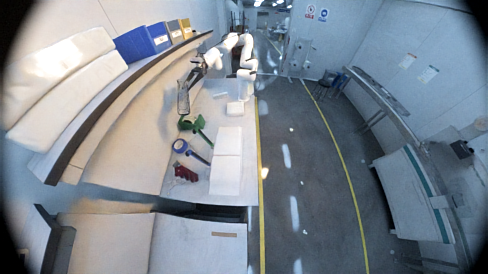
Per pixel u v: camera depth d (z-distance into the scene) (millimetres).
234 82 1263
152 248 390
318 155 1551
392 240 741
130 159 391
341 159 1507
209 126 875
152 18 418
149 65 276
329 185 1296
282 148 1614
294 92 2450
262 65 3347
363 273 616
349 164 1455
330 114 2080
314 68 2621
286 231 1023
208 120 911
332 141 1696
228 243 456
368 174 1341
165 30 323
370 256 711
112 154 300
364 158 1505
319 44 2022
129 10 262
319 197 1218
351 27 1490
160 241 420
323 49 2111
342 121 1984
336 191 1243
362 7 1067
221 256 417
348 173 1374
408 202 674
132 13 285
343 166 1440
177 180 630
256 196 600
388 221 900
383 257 655
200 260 395
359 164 1447
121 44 242
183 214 817
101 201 266
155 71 319
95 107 139
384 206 1031
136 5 282
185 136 819
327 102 2319
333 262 769
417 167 642
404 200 729
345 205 1128
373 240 814
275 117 1958
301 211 1139
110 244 207
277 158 1527
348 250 815
